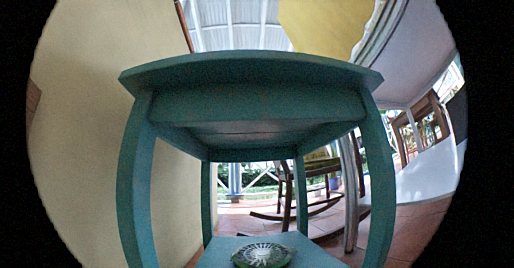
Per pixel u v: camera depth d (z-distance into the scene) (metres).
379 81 0.153
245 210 1.276
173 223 0.294
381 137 0.128
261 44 2.275
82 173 0.066
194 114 0.152
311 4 0.431
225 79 0.168
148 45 0.249
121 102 0.184
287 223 0.455
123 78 0.135
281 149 0.526
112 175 0.136
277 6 1.725
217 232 0.632
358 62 0.289
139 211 0.093
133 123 0.134
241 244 0.295
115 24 0.116
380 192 0.100
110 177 0.130
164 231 0.232
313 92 0.172
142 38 0.217
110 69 0.141
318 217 0.708
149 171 0.137
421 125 0.870
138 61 0.224
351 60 0.313
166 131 0.216
